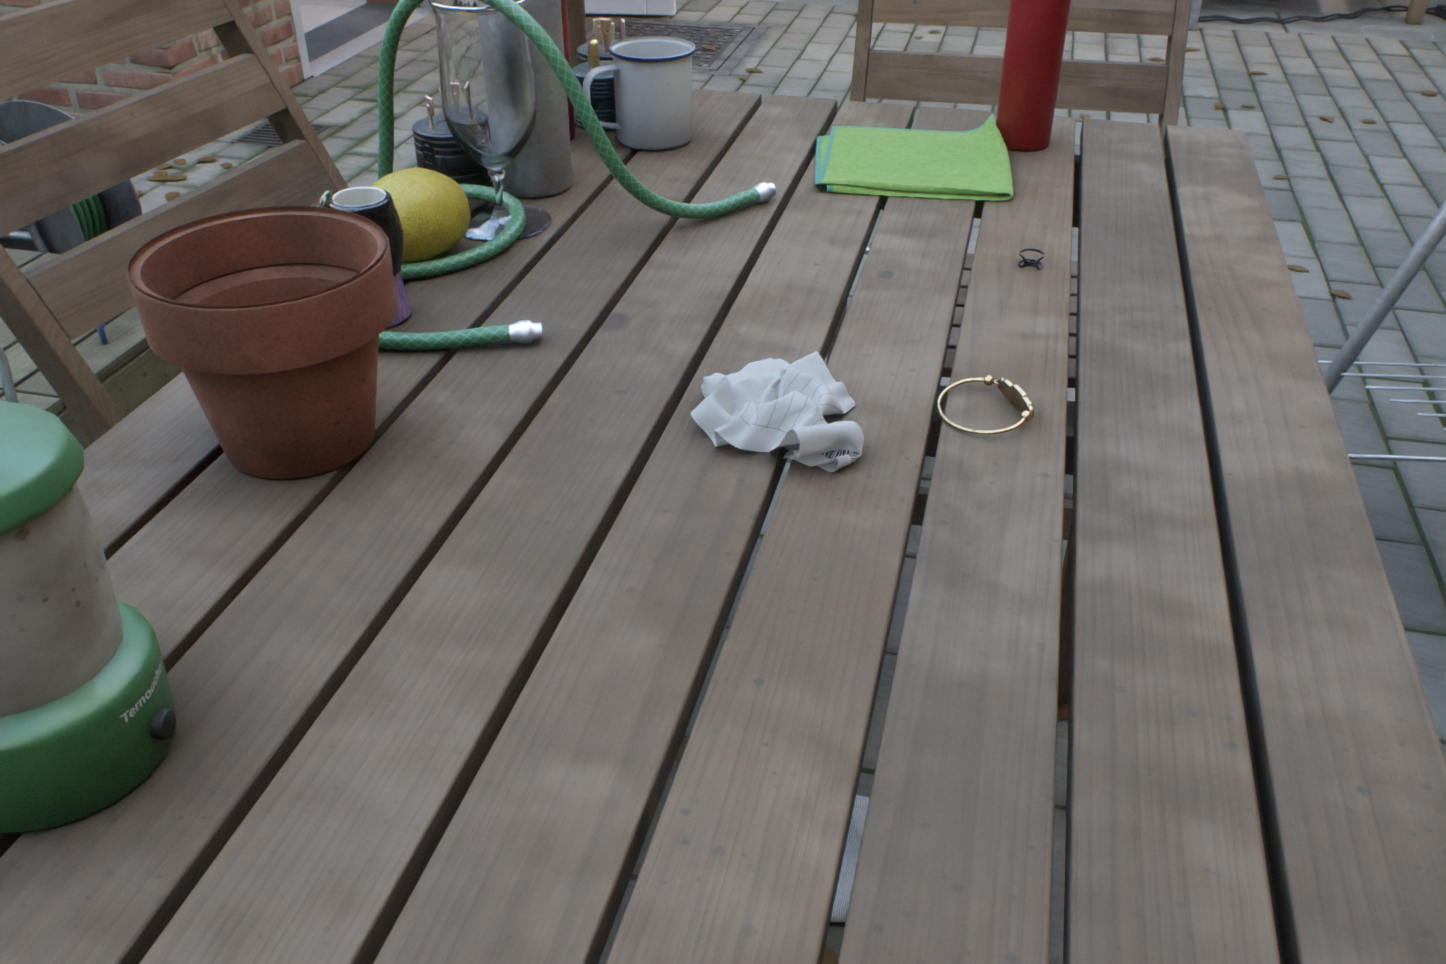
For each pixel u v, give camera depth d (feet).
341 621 2.061
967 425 2.584
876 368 2.787
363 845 1.675
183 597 2.114
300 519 2.332
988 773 1.784
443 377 2.750
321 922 1.574
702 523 2.292
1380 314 5.868
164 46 10.848
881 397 2.679
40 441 1.547
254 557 2.208
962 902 1.600
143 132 4.038
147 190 10.350
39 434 1.559
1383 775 1.781
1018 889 1.617
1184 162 3.912
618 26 14.808
